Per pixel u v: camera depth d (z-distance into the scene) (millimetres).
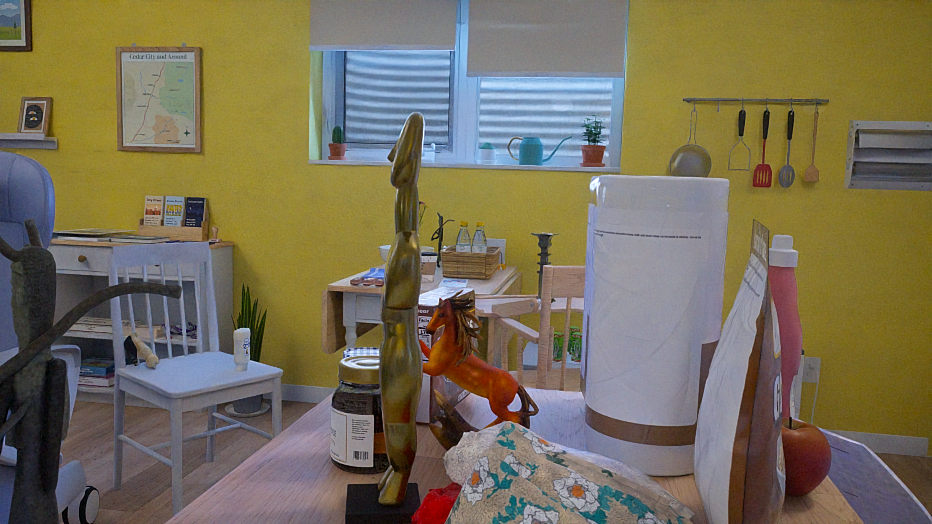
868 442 3337
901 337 3277
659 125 3372
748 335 512
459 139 3710
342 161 3643
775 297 735
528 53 3416
